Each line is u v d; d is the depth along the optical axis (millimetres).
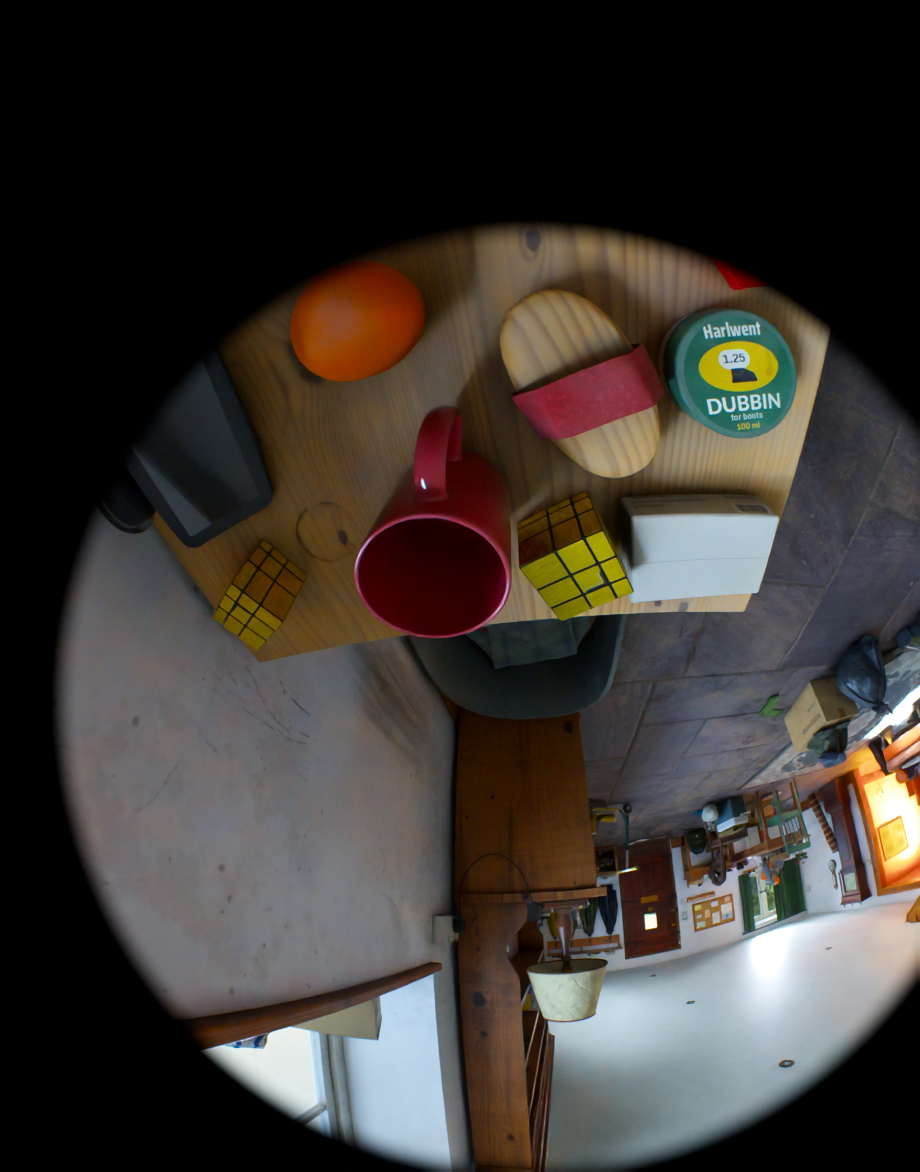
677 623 1226
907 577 874
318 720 503
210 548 202
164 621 204
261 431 138
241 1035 152
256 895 288
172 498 119
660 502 207
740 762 2578
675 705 1727
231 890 251
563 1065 1498
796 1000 1496
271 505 190
